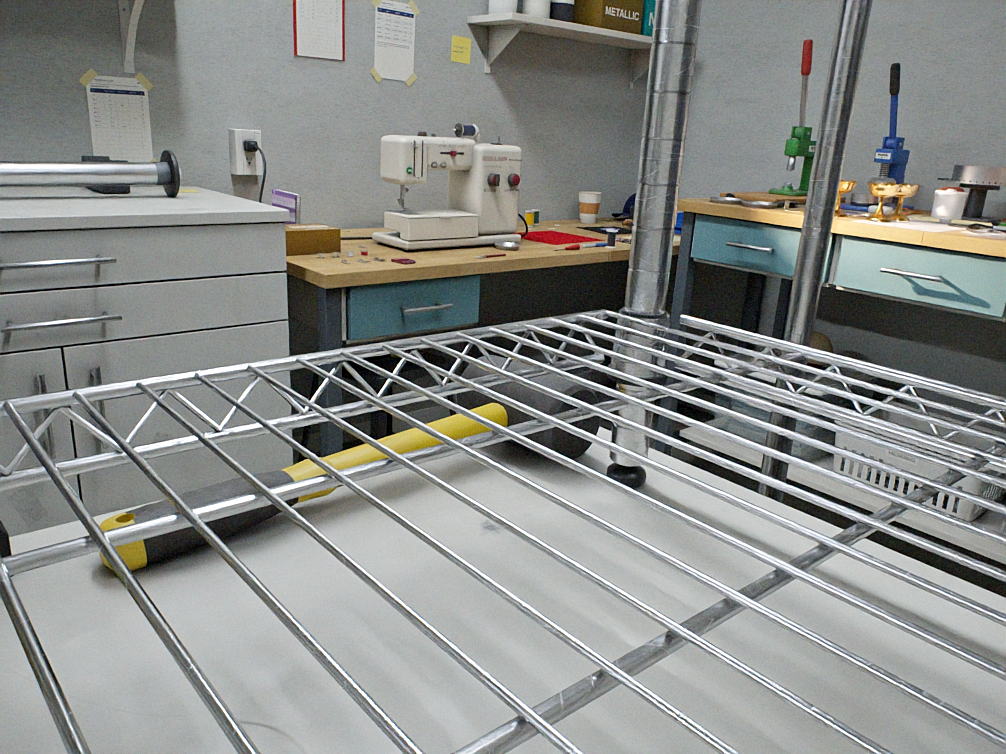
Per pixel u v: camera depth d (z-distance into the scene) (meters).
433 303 1.958
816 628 0.382
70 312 1.495
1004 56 2.273
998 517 2.116
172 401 1.669
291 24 2.172
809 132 2.470
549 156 2.912
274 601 0.182
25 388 1.480
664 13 0.435
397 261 1.909
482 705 0.319
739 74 2.911
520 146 2.810
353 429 0.284
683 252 2.394
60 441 1.546
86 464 0.315
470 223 2.168
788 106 2.788
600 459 0.563
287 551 0.422
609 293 3.338
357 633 0.358
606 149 3.093
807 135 2.475
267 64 2.159
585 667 0.345
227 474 1.798
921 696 0.164
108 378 1.572
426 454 0.277
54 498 1.568
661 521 0.478
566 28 2.521
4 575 0.186
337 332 1.818
